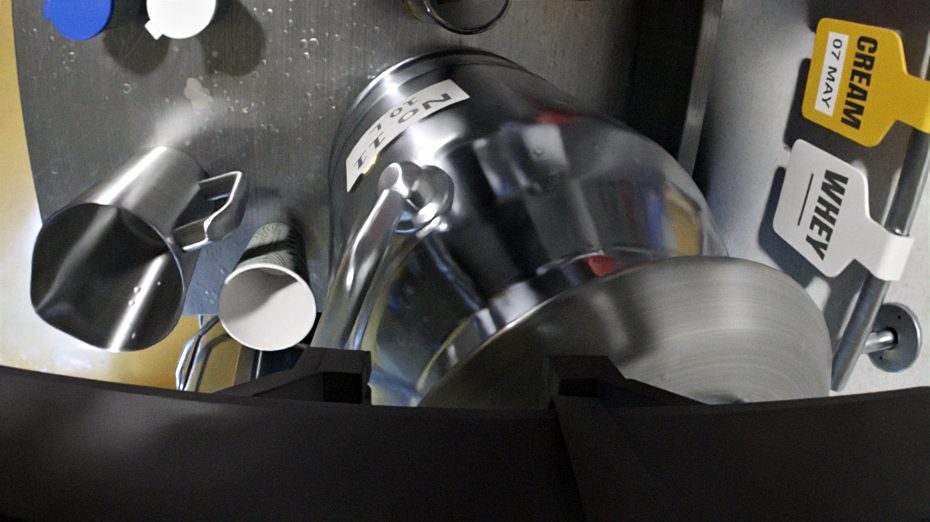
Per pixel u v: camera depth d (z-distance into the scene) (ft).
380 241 0.583
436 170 0.762
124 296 1.350
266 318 1.550
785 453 0.211
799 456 0.208
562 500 0.185
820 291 1.237
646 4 1.573
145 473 0.177
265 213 1.654
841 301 1.166
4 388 0.216
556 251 0.673
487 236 0.699
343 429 0.227
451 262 0.705
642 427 0.239
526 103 0.895
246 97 1.489
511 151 0.769
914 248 0.952
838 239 0.984
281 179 1.618
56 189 1.460
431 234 0.734
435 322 0.698
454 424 0.238
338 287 0.550
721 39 1.565
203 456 0.194
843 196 0.969
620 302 0.499
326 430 0.225
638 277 0.506
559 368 0.392
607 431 0.208
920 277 0.937
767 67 1.379
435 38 1.528
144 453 0.189
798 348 0.540
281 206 1.655
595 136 0.799
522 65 1.613
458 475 0.199
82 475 0.167
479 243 0.699
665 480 0.197
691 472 0.201
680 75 1.438
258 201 1.632
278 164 1.596
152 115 1.445
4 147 3.833
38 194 1.450
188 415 0.223
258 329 1.499
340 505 0.176
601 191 0.717
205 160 1.541
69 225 1.208
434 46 1.538
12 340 4.609
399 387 0.737
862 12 1.024
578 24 1.587
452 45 1.547
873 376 1.058
